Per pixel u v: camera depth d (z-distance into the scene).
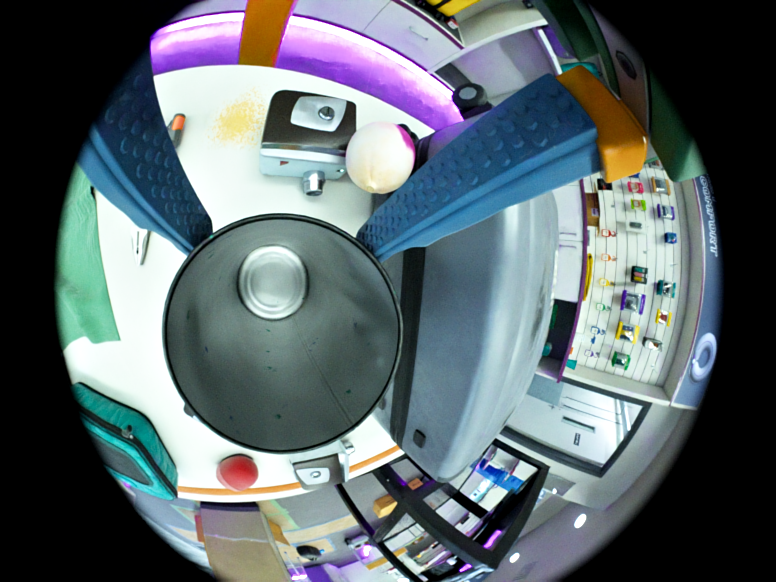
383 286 0.085
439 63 0.722
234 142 0.154
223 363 0.082
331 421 0.085
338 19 0.371
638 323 0.639
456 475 0.168
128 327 0.083
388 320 0.094
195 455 0.129
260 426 0.066
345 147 0.193
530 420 1.689
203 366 0.059
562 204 0.992
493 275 0.132
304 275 0.241
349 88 0.222
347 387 0.104
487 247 0.134
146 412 0.081
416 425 0.200
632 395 0.457
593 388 0.930
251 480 0.156
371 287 0.097
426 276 0.189
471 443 0.154
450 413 0.160
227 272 0.122
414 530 2.079
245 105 0.143
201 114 0.107
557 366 1.193
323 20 0.358
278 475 0.230
